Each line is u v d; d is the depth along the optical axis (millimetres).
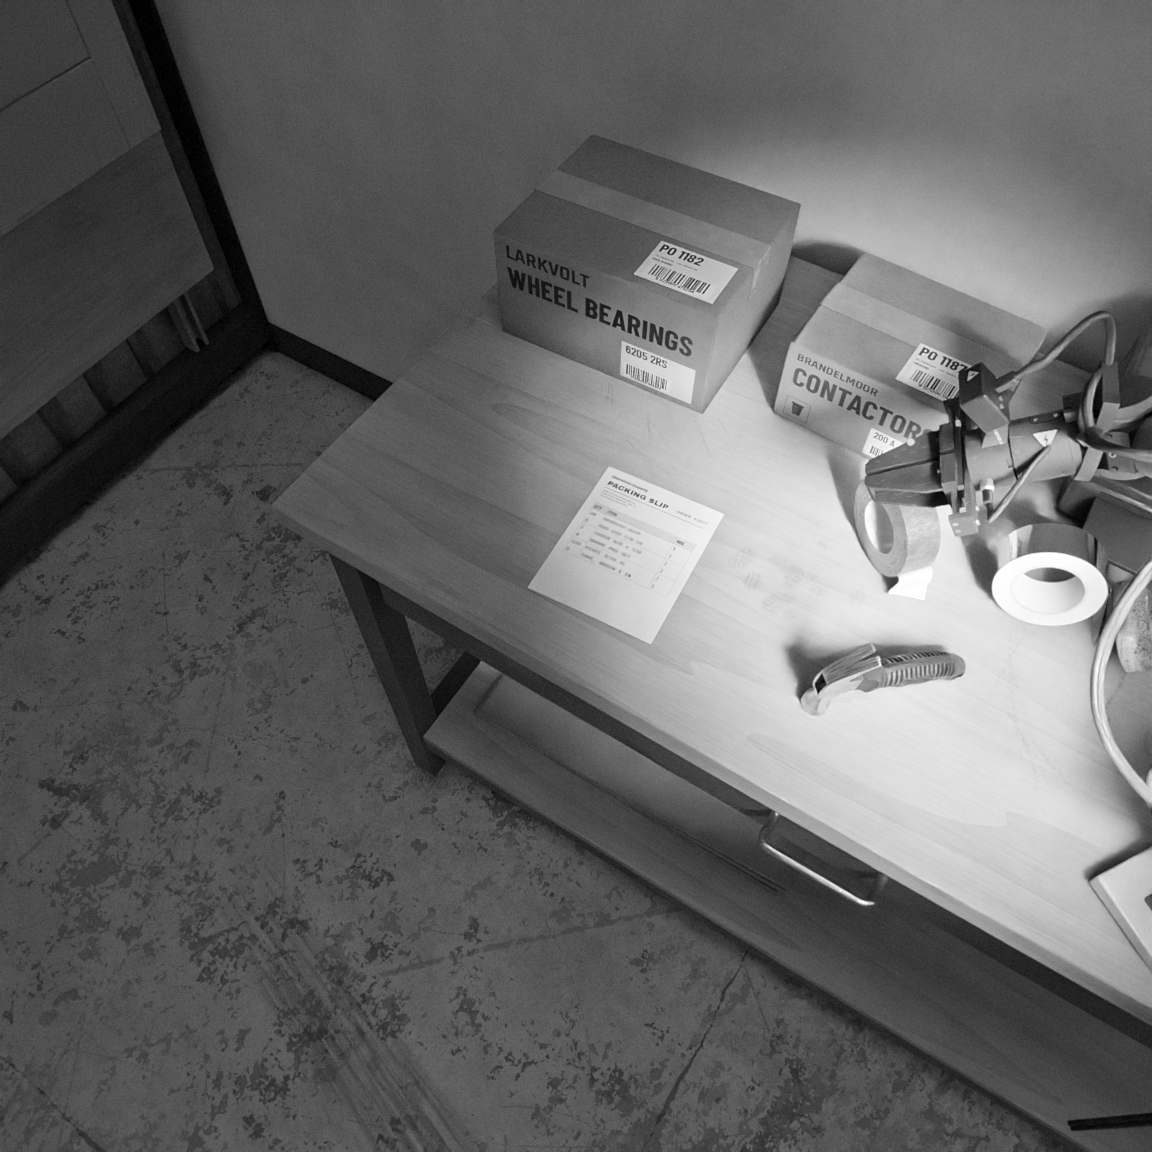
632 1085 1519
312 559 2096
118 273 1898
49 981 1608
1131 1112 1297
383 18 1432
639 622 987
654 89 1265
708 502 1077
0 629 2001
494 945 1642
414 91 1511
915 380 1016
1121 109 965
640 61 1244
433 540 1050
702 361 1080
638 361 1137
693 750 914
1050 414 788
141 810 1779
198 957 1631
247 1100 1507
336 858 1728
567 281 1097
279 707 1897
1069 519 1061
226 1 1593
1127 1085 1316
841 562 1030
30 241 1697
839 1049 1545
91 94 1517
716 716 930
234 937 1650
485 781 1612
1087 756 903
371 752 1843
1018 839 859
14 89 1406
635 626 985
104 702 1904
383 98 1562
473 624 994
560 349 1198
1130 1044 1346
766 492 1084
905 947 1427
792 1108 1498
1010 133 1048
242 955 1633
